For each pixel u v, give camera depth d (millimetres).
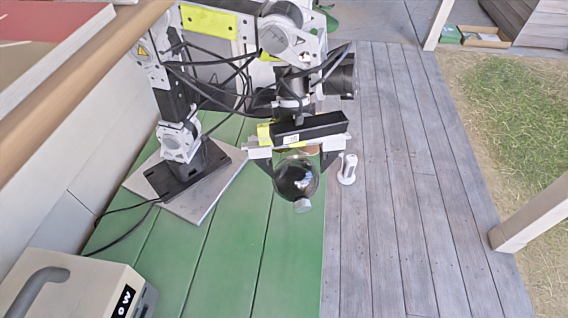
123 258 635
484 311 1221
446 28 2763
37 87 202
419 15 3146
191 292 588
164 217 701
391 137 1910
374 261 1371
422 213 1537
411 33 2871
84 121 659
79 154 651
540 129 1953
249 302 576
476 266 1348
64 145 610
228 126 910
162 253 642
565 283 1299
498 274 1322
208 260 632
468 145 1860
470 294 1267
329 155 537
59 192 605
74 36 231
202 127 908
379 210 1551
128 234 668
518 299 1249
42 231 583
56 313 409
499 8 2924
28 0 298
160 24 421
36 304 417
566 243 1426
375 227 1486
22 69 196
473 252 1393
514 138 1912
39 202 561
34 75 200
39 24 241
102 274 447
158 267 622
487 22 3046
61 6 266
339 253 1403
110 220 696
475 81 2337
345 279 1317
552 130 1959
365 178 1692
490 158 1799
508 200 1596
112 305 426
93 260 461
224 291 589
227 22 397
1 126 176
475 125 1998
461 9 3260
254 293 593
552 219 1138
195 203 713
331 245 1425
